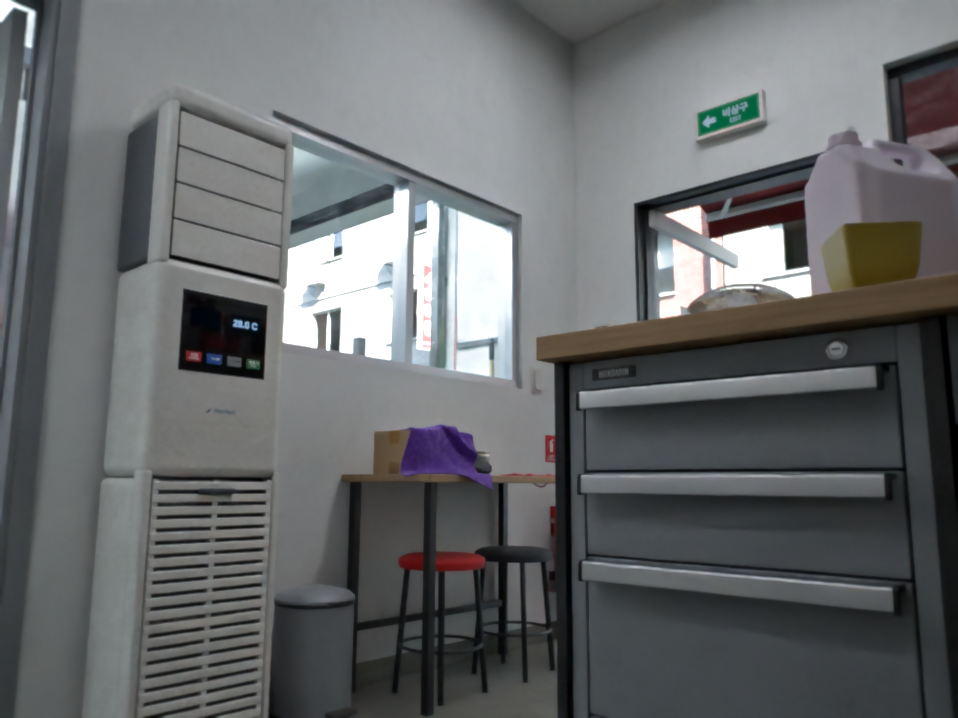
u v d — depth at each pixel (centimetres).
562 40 411.2
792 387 85.6
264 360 219.3
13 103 219.3
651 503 99.0
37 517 198.8
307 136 279.8
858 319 81.1
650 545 98.3
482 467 293.5
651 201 372.8
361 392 283.6
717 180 350.7
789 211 478.7
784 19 338.2
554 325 379.6
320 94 283.1
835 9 323.4
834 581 81.3
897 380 81.7
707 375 95.9
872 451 82.1
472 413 328.1
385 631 280.9
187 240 205.8
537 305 370.7
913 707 76.8
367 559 278.0
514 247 366.5
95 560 203.3
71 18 217.0
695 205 376.7
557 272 386.1
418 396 305.2
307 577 258.2
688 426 96.8
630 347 99.3
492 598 325.9
